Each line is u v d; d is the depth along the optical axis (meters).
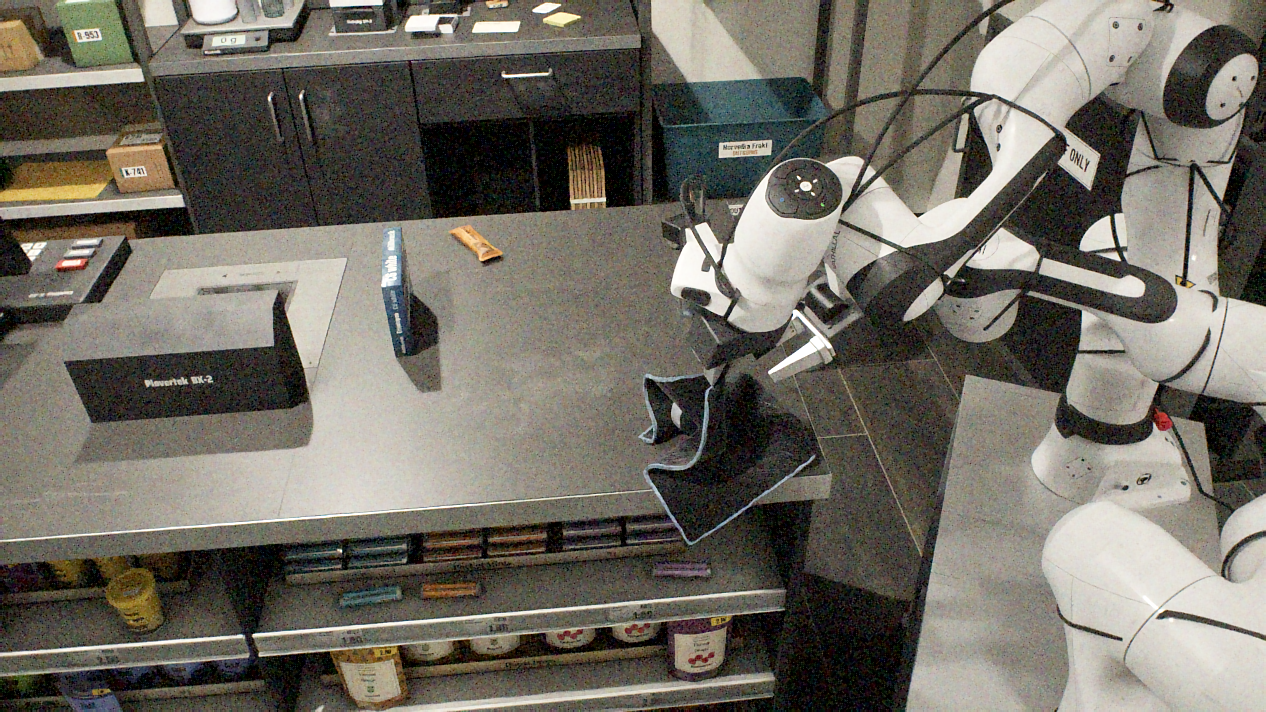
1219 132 1.039
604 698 1.432
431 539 1.357
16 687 1.416
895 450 2.544
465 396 1.299
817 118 2.816
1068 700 0.878
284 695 1.384
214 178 2.691
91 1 2.442
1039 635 1.185
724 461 1.178
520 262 1.581
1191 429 1.490
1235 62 0.914
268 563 1.362
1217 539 1.304
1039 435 1.486
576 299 1.488
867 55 3.100
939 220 1.167
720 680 1.454
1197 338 0.996
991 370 2.816
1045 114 0.907
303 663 1.491
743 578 1.347
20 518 1.125
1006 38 0.933
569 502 1.148
